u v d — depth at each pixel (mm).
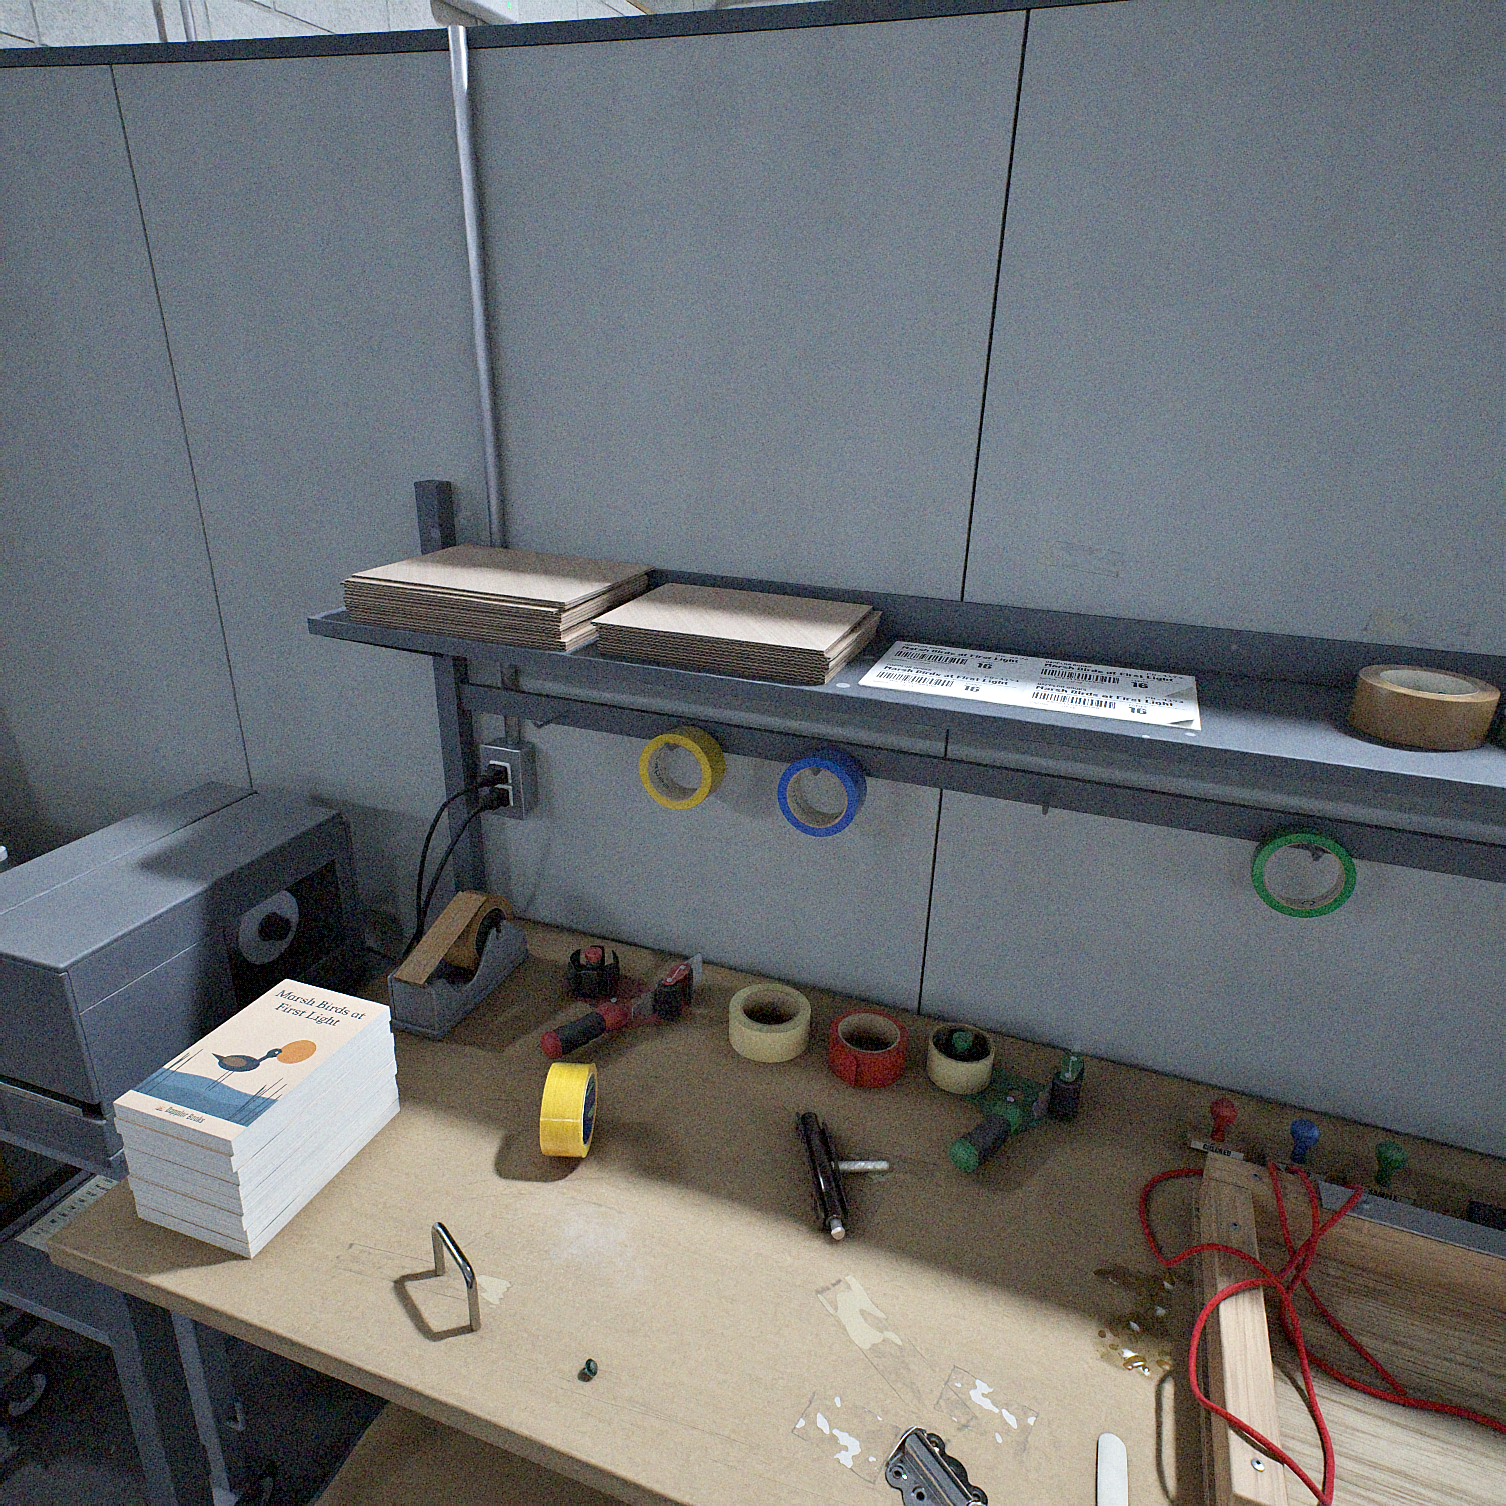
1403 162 972
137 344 1563
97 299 1560
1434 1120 1279
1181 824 1207
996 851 1358
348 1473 1481
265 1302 1018
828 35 1099
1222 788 1226
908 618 1254
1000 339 1140
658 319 1268
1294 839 1136
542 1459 906
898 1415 926
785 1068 1350
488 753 1540
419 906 1547
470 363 1379
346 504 1533
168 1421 1218
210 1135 1016
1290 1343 988
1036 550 1205
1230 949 1292
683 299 1248
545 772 1579
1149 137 1031
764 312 1220
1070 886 1338
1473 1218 1147
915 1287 1048
